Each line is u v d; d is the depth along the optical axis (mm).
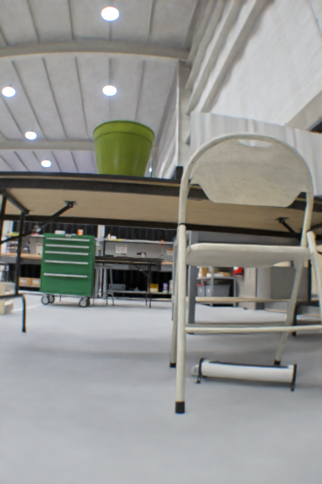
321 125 2883
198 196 1195
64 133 18136
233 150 868
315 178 2212
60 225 7082
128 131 1231
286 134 2252
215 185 904
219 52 6709
